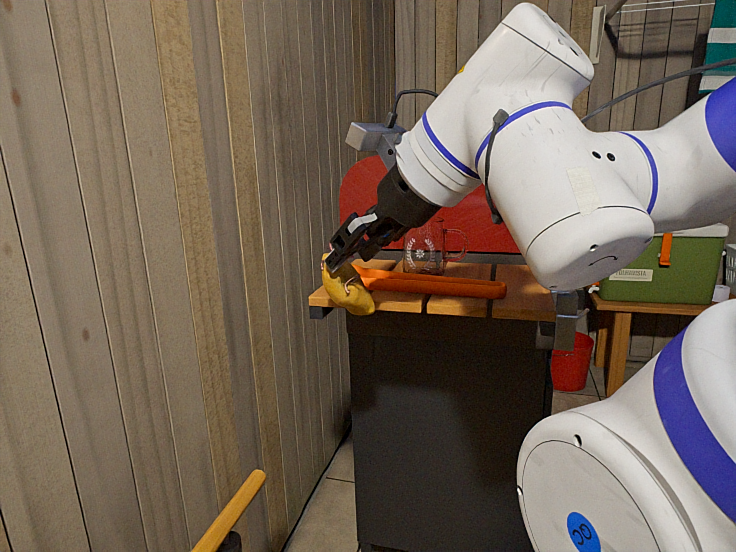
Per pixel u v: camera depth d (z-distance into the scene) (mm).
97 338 709
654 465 279
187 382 917
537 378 1041
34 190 604
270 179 1201
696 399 258
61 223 643
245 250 1101
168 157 837
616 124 2218
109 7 701
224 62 987
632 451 294
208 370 981
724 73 1647
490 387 1076
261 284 1181
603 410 337
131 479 789
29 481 615
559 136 402
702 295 1980
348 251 590
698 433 255
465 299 760
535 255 397
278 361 1291
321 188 1535
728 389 247
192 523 953
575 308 971
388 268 961
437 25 2310
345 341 1844
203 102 928
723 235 1899
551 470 351
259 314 1178
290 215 1322
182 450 912
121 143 736
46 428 635
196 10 895
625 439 298
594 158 392
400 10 2335
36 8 596
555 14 2168
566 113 420
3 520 588
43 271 621
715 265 1936
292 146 1316
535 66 421
